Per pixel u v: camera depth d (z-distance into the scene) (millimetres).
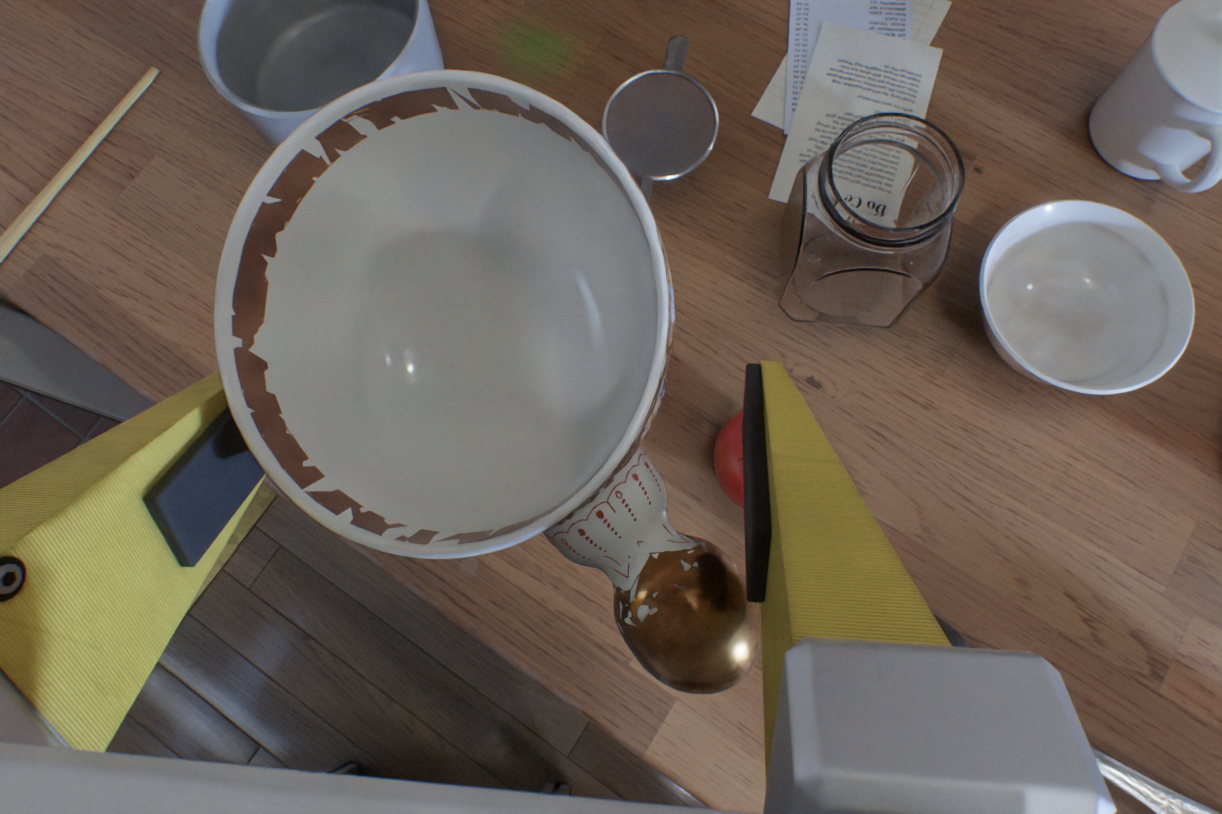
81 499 76
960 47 468
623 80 470
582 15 484
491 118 97
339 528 91
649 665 89
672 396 415
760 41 474
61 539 74
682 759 366
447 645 1268
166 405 93
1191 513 389
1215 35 379
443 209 115
